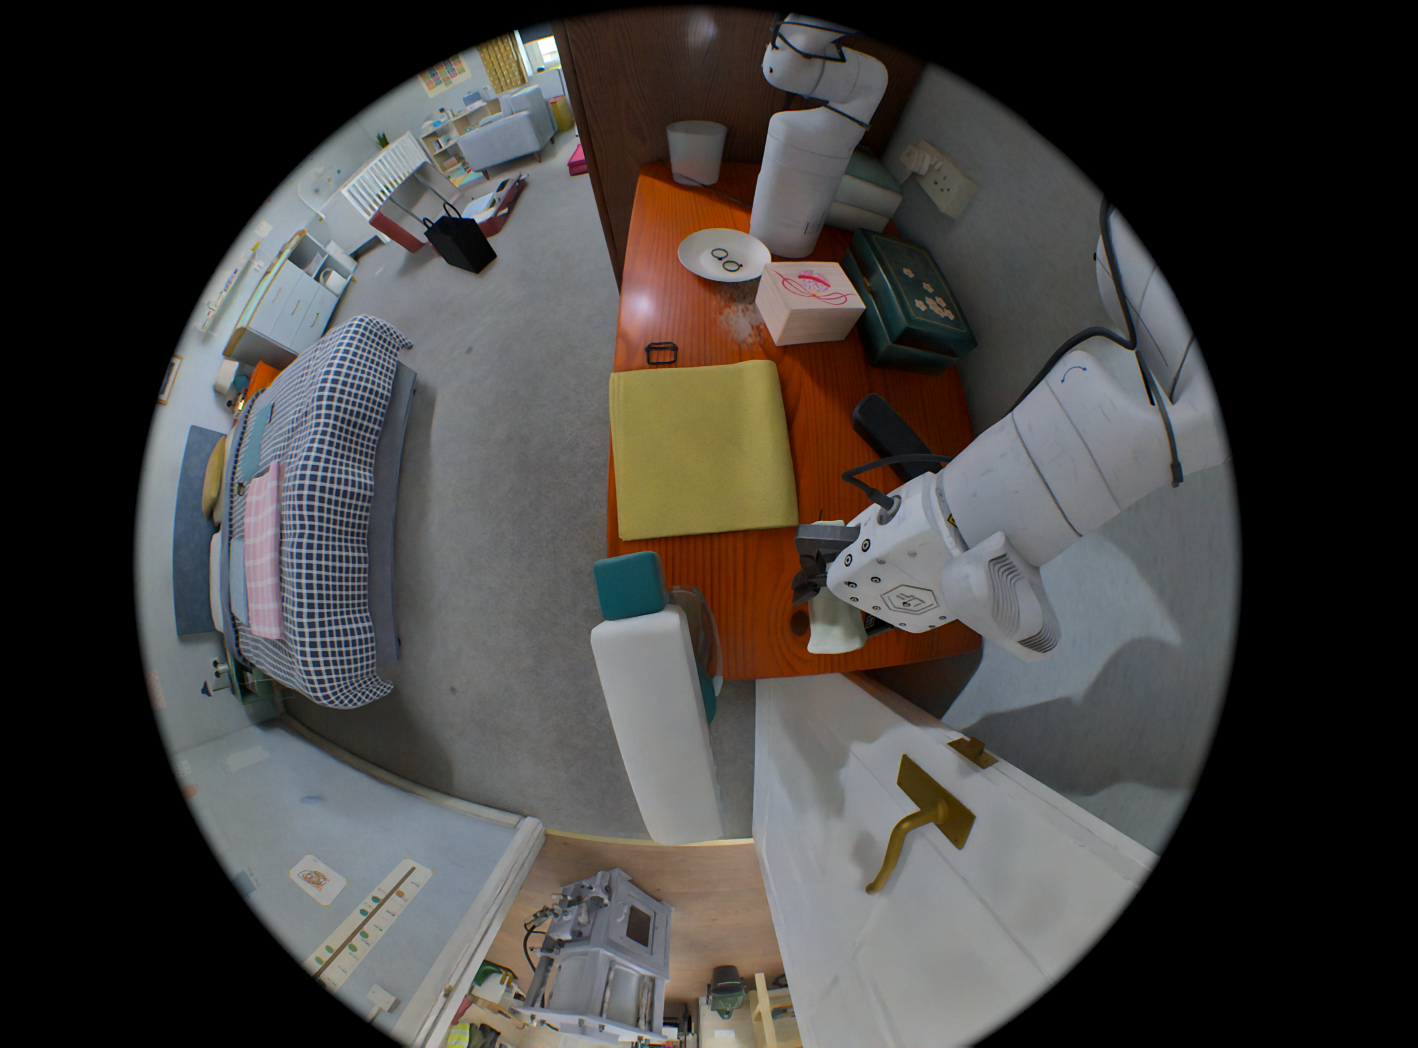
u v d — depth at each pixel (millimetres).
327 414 644
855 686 424
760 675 322
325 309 1004
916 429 322
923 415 322
